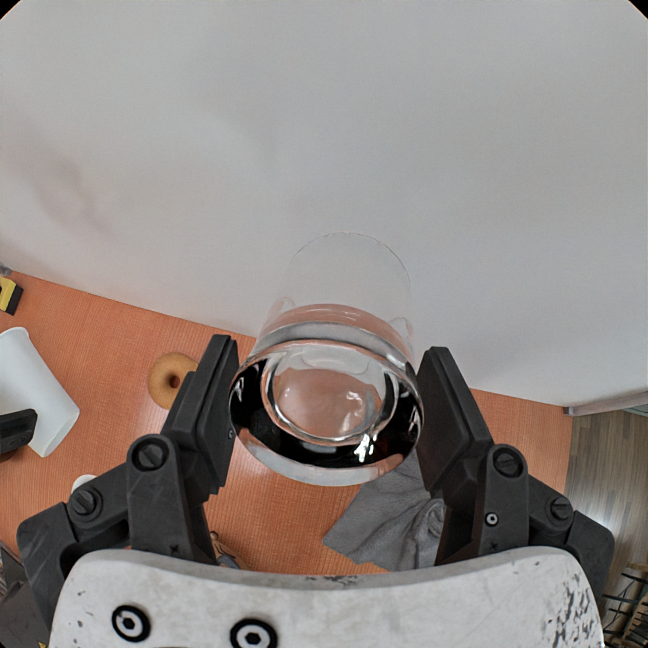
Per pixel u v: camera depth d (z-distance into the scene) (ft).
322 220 0.607
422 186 0.456
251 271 0.894
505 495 0.171
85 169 0.506
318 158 0.449
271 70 0.299
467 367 1.330
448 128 0.336
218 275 0.966
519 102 0.253
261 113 0.374
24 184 0.539
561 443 1.659
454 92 0.279
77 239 0.870
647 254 0.357
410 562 1.308
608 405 1.370
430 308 0.870
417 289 0.786
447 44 0.217
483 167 0.378
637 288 0.456
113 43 0.219
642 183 0.244
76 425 1.319
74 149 0.437
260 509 1.358
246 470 1.413
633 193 0.272
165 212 0.662
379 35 0.229
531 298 0.668
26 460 1.162
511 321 0.812
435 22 0.193
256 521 1.334
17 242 0.973
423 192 0.468
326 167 0.466
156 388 1.348
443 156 0.385
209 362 0.259
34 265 1.273
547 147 0.296
